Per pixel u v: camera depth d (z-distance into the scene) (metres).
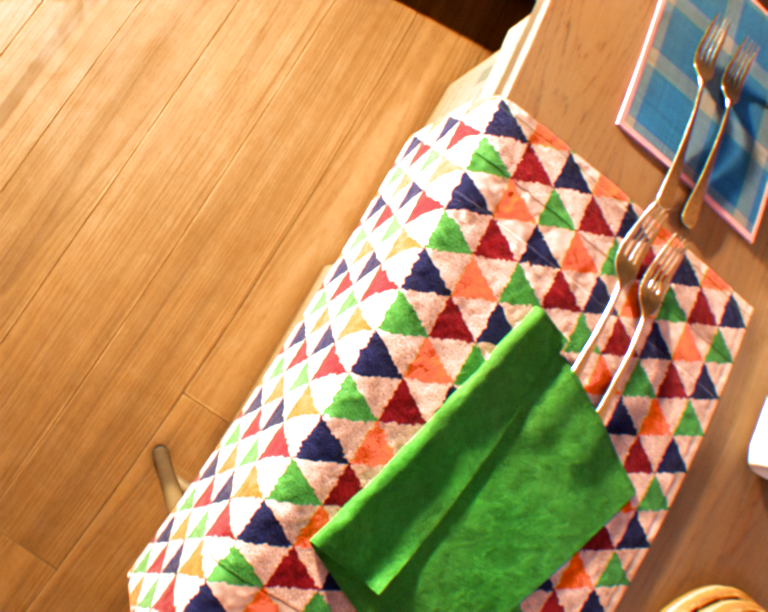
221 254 1.208
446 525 0.410
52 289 1.200
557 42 0.475
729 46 0.472
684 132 0.455
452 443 0.417
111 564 1.116
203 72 1.265
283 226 1.215
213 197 1.225
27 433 1.157
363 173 1.230
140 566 0.535
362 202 1.221
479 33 1.278
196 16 1.284
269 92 1.258
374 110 1.250
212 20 1.283
